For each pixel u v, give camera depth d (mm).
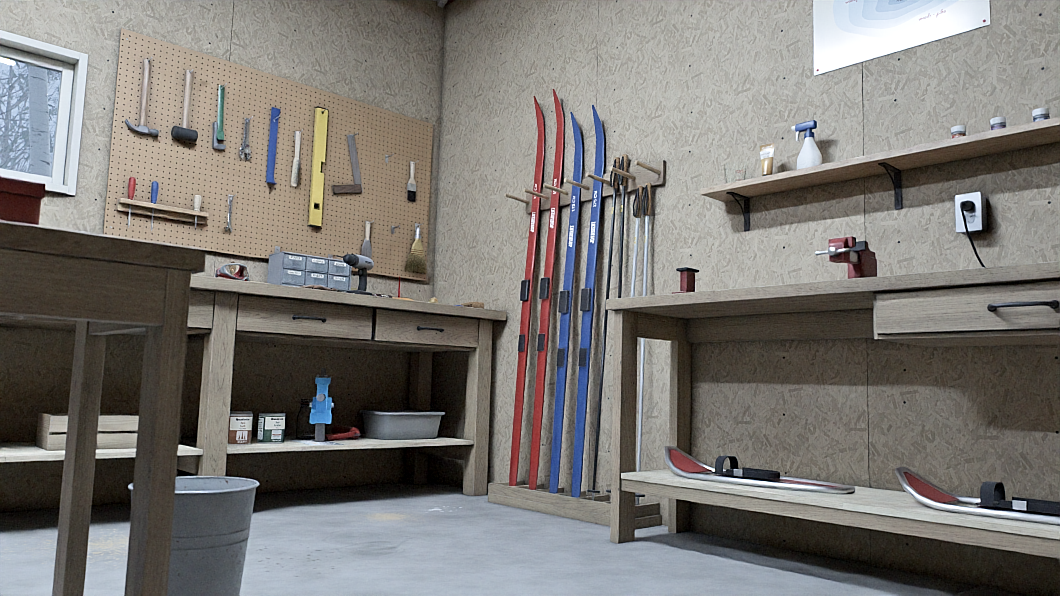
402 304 3393
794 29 2799
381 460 4029
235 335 3029
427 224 4288
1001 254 2235
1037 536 1752
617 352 2719
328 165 3889
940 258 2357
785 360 2705
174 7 3437
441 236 4310
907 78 2482
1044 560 2090
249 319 2971
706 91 3062
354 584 2009
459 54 4344
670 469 2833
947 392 2308
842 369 2551
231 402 3511
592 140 3506
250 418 3103
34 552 2262
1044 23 2209
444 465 4095
